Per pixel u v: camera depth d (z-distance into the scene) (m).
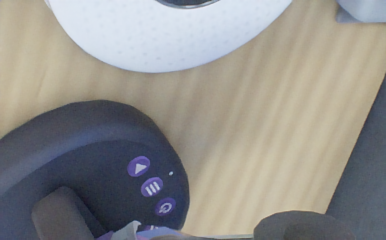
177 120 0.488
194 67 0.470
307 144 0.552
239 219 0.566
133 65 0.414
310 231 0.178
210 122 0.501
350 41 0.514
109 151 0.440
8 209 0.432
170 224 0.495
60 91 0.438
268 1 0.428
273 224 0.181
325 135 0.555
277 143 0.539
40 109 0.439
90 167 0.441
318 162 0.569
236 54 0.479
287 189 0.570
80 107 0.442
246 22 0.429
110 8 0.387
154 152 0.455
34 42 0.414
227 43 0.432
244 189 0.550
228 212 0.556
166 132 0.489
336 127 0.556
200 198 0.536
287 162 0.554
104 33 0.394
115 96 0.457
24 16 0.403
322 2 0.485
